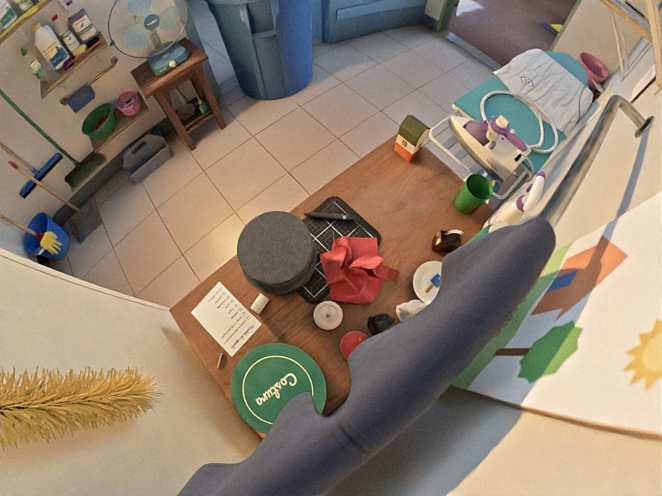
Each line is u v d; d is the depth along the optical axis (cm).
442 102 198.7
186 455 37.0
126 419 28.8
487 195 67.6
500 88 91.0
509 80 92.0
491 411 17.4
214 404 60.1
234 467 26.0
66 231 160.6
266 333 64.1
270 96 192.2
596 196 31.2
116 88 133.4
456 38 231.8
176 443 37.4
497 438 14.2
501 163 73.2
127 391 28.9
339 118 190.8
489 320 17.0
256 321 64.9
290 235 56.6
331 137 185.2
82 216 166.6
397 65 212.2
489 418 16.9
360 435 14.7
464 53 223.3
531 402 13.7
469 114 85.7
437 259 70.1
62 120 118.0
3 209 113.9
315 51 217.6
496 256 20.1
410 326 23.8
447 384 16.4
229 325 64.5
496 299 17.3
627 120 38.0
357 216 73.4
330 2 180.3
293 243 56.1
